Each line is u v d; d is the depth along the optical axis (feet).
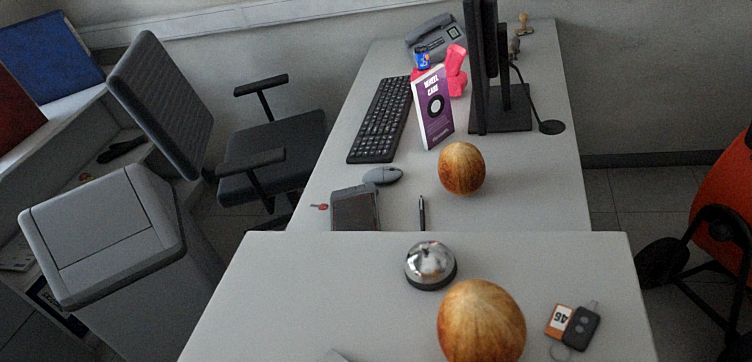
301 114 6.740
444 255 2.330
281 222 6.990
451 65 4.455
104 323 4.484
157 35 6.685
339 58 6.535
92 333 6.268
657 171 6.599
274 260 2.746
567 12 5.501
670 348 4.750
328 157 4.382
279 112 7.411
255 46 6.674
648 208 6.144
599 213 6.260
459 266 2.421
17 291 5.379
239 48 6.751
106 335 4.564
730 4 5.107
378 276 2.488
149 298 4.572
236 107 7.519
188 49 6.940
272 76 6.969
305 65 6.724
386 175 3.830
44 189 6.780
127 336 4.682
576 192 3.371
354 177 4.068
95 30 6.844
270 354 2.269
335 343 2.237
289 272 2.649
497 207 3.430
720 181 3.971
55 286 4.168
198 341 2.422
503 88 4.106
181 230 4.698
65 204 4.264
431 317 2.230
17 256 5.872
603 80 5.979
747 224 3.724
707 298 5.059
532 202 3.391
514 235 2.496
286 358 2.233
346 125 4.737
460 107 4.533
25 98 5.843
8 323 5.034
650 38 5.512
